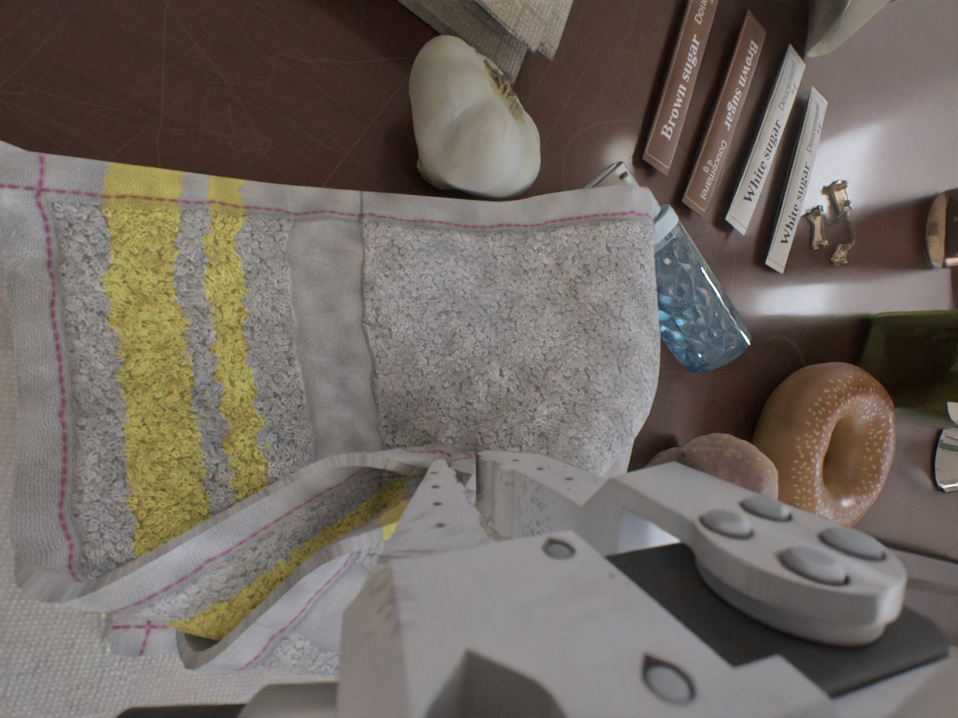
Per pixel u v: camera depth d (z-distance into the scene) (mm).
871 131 267
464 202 133
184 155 118
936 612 370
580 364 131
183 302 111
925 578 314
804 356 258
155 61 114
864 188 270
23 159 101
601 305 136
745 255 226
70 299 105
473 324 127
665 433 211
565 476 98
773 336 243
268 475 117
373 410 129
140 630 120
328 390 124
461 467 108
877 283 287
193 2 116
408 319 122
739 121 215
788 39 225
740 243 223
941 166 311
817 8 223
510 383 128
